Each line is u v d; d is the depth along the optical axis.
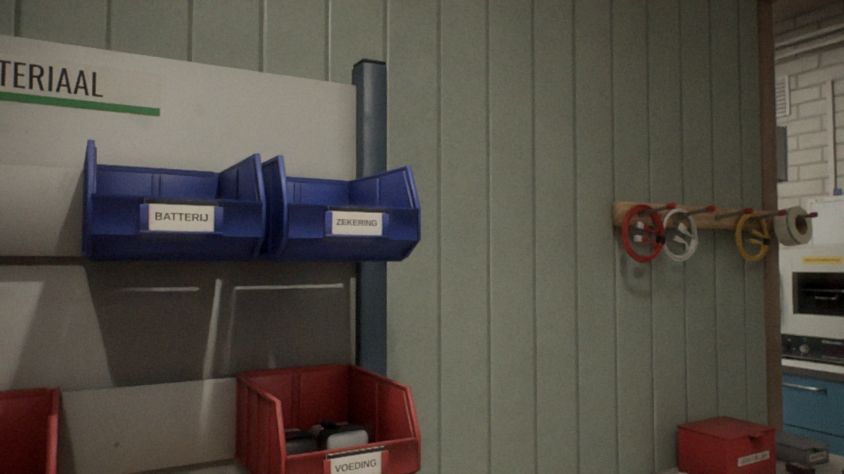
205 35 0.874
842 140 2.927
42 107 0.694
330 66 0.961
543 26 1.166
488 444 1.072
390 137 1.005
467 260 1.066
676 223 1.260
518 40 1.135
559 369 1.151
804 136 3.079
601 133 1.225
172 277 0.751
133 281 0.731
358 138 0.866
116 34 0.819
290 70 0.930
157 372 0.739
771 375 1.446
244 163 0.655
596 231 1.208
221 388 0.759
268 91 0.816
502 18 1.120
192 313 0.761
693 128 1.354
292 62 0.932
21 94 0.685
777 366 1.458
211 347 0.770
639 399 1.244
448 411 1.036
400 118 1.015
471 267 1.069
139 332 0.732
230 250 0.607
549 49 1.170
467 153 1.074
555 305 1.153
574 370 1.168
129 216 0.542
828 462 1.303
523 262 1.121
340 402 0.825
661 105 1.308
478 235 1.078
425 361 1.019
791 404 2.456
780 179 1.500
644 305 1.261
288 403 0.792
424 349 1.019
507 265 1.104
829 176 2.957
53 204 0.682
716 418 1.304
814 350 2.524
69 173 0.691
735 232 1.351
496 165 1.101
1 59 0.677
